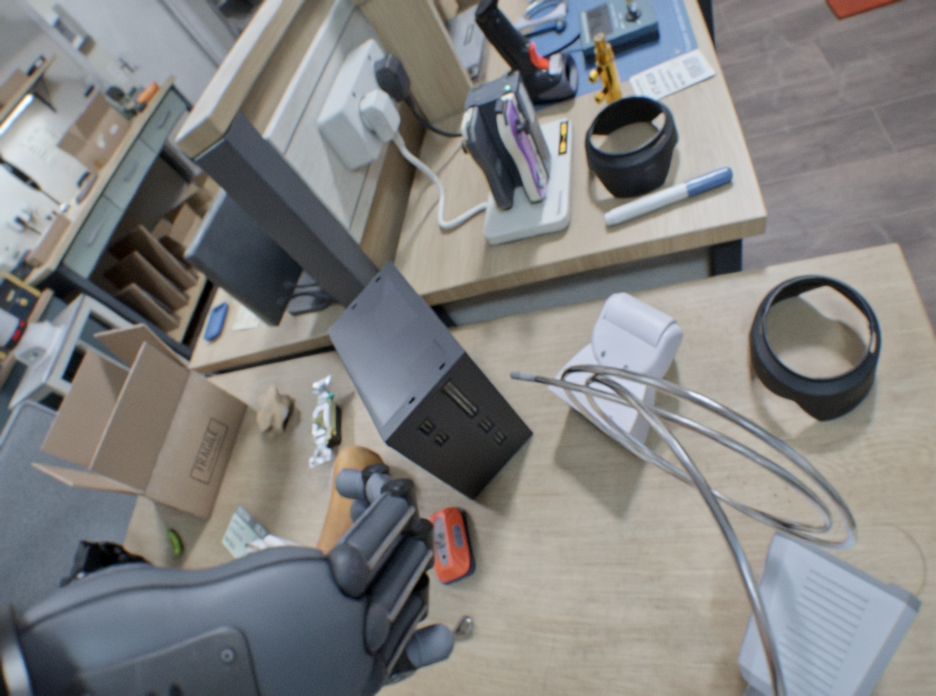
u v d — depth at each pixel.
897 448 0.290
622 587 0.349
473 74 0.711
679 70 0.509
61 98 2.316
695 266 0.490
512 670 0.359
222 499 0.634
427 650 0.159
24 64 2.149
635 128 0.503
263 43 0.432
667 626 0.321
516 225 0.502
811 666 0.209
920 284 0.926
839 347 0.340
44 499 0.934
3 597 0.847
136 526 0.723
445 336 0.348
